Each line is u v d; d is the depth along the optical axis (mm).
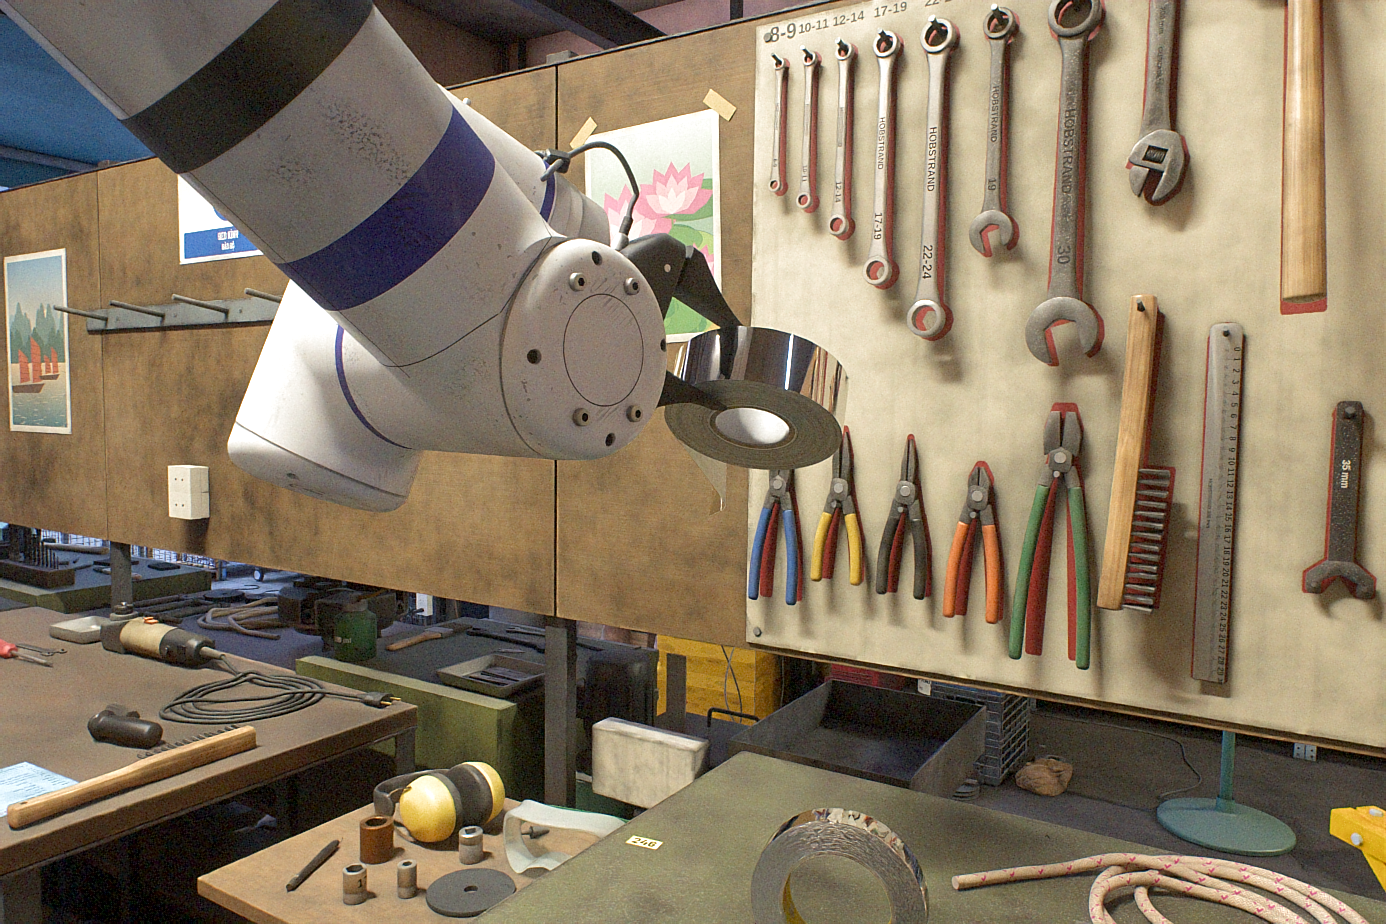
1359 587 797
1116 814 3072
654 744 1279
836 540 1061
